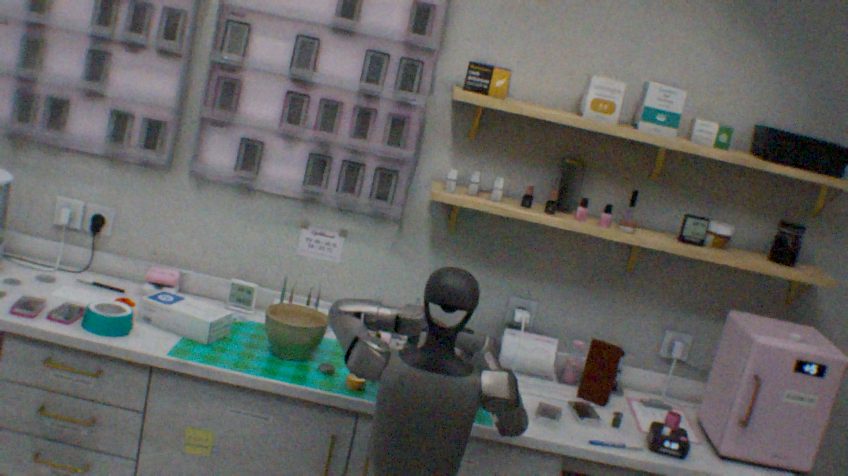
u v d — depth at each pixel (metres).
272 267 2.798
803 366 2.387
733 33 2.618
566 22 2.626
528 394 2.616
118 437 2.398
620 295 2.786
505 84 2.566
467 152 2.711
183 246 2.793
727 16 2.609
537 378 2.752
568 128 2.688
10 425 2.401
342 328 2.126
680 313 2.792
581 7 2.616
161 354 2.346
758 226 2.731
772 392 2.405
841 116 2.657
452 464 2.034
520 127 2.691
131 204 2.771
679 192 2.717
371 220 2.760
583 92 2.666
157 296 2.544
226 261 2.799
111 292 2.674
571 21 2.625
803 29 2.610
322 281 2.803
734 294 2.776
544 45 2.641
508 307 2.794
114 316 2.366
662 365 2.828
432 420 2.006
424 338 2.814
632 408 2.671
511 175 2.721
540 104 2.676
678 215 2.731
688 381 2.820
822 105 2.652
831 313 2.780
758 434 2.430
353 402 2.346
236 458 2.399
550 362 2.766
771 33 2.615
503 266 2.778
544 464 2.378
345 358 2.093
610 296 2.788
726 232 2.633
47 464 2.380
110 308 2.413
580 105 2.673
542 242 2.759
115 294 2.666
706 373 2.830
